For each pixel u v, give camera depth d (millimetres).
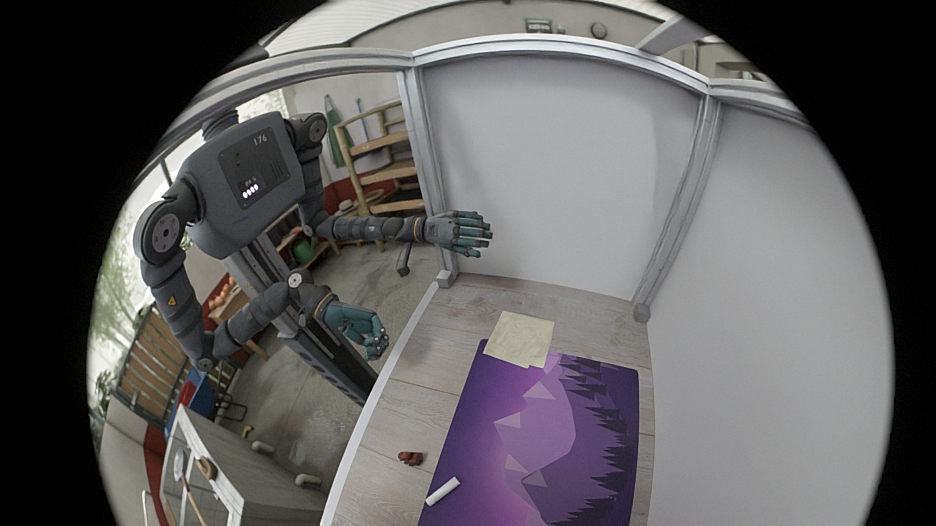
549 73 185
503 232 542
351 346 755
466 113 291
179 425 553
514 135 322
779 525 75
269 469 879
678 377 368
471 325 583
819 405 68
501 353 530
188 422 532
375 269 2056
